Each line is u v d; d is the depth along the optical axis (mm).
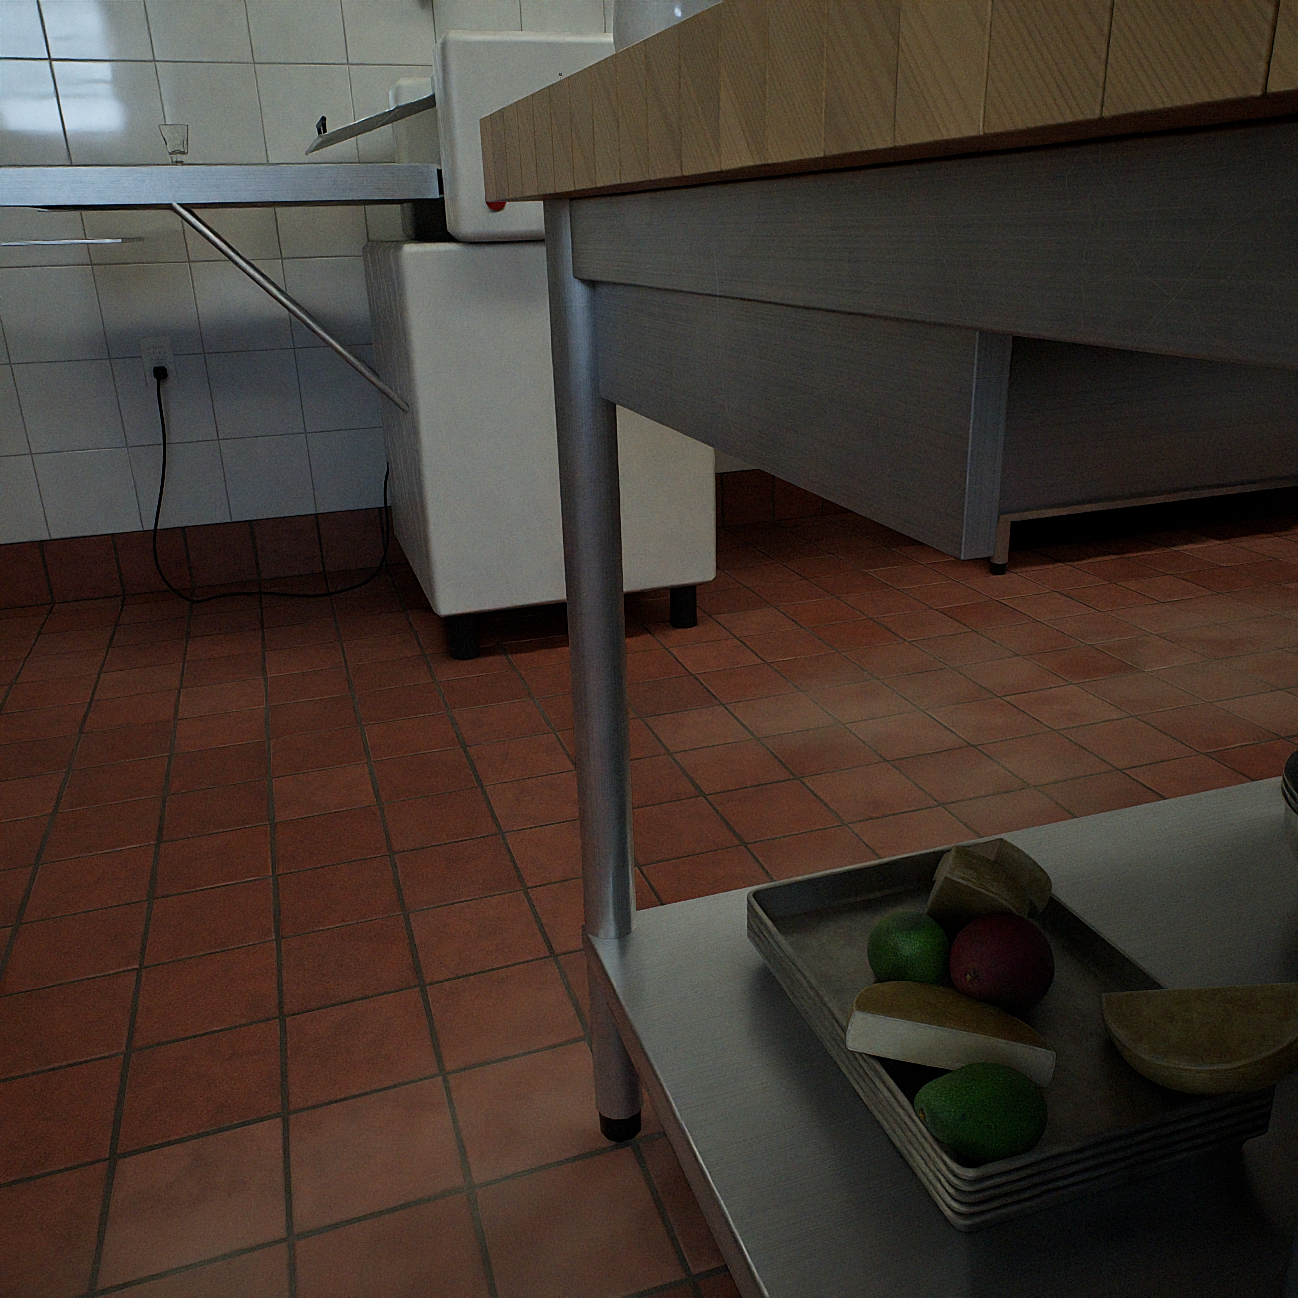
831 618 2507
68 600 2790
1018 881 856
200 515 2820
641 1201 1034
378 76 2636
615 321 792
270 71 2568
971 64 284
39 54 2430
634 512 2316
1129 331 304
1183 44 221
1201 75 218
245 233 2654
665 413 719
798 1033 893
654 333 718
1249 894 1054
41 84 2447
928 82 302
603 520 888
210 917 1486
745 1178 761
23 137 2466
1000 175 346
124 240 2014
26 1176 1092
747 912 975
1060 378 442
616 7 780
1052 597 2592
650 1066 868
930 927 834
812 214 463
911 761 1839
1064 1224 721
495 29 2681
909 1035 771
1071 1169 707
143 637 2535
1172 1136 729
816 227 461
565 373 851
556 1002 1300
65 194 1915
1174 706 2010
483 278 2079
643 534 2338
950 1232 717
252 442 2803
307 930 1451
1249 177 263
